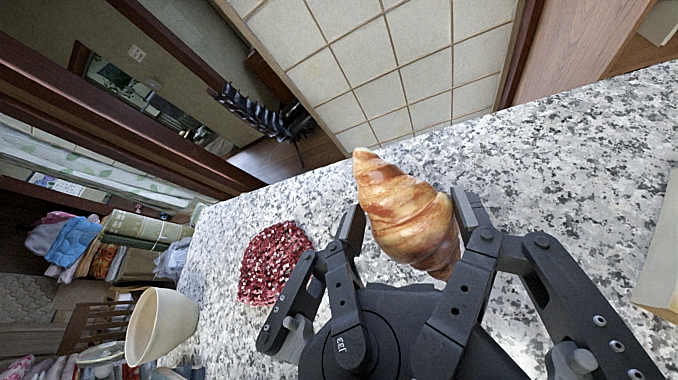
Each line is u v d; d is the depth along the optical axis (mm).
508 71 692
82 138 783
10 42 467
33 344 1245
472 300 55
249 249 397
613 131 196
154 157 1027
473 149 278
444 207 111
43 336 1316
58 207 1627
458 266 66
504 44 609
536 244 62
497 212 228
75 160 846
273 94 2432
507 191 232
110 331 1342
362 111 875
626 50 361
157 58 1382
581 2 350
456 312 58
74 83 639
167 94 1693
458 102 851
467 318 52
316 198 389
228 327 351
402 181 120
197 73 1545
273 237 376
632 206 162
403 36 596
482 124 288
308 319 97
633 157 176
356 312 68
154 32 1211
